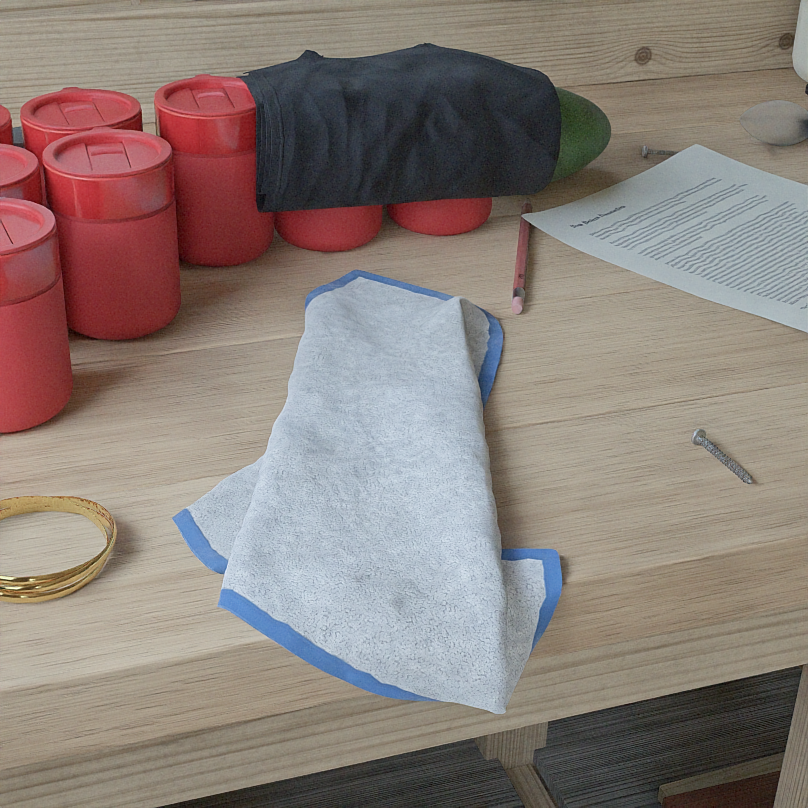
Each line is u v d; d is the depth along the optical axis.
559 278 0.935
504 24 1.217
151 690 0.615
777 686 1.644
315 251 0.961
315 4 1.157
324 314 0.851
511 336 0.865
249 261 0.946
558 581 0.659
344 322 0.849
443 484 0.700
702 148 1.129
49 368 0.749
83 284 0.824
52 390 0.756
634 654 0.772
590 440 0.766
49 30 1.101
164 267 0.836
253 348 0.845
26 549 0.673
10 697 0.594
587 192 1.060
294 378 0.788
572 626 0.676
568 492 0.724
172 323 0.869
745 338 0.870
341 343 0.824
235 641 0.620
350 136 0.897
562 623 0.673
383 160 0.908
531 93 0.945
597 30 1.246
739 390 0.817
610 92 1.256
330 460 0.718
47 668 0.603
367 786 1.498
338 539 0.668
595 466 0.745
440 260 0.954
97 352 0.836
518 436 0.768
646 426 0.780
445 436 0.732
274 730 0.716
